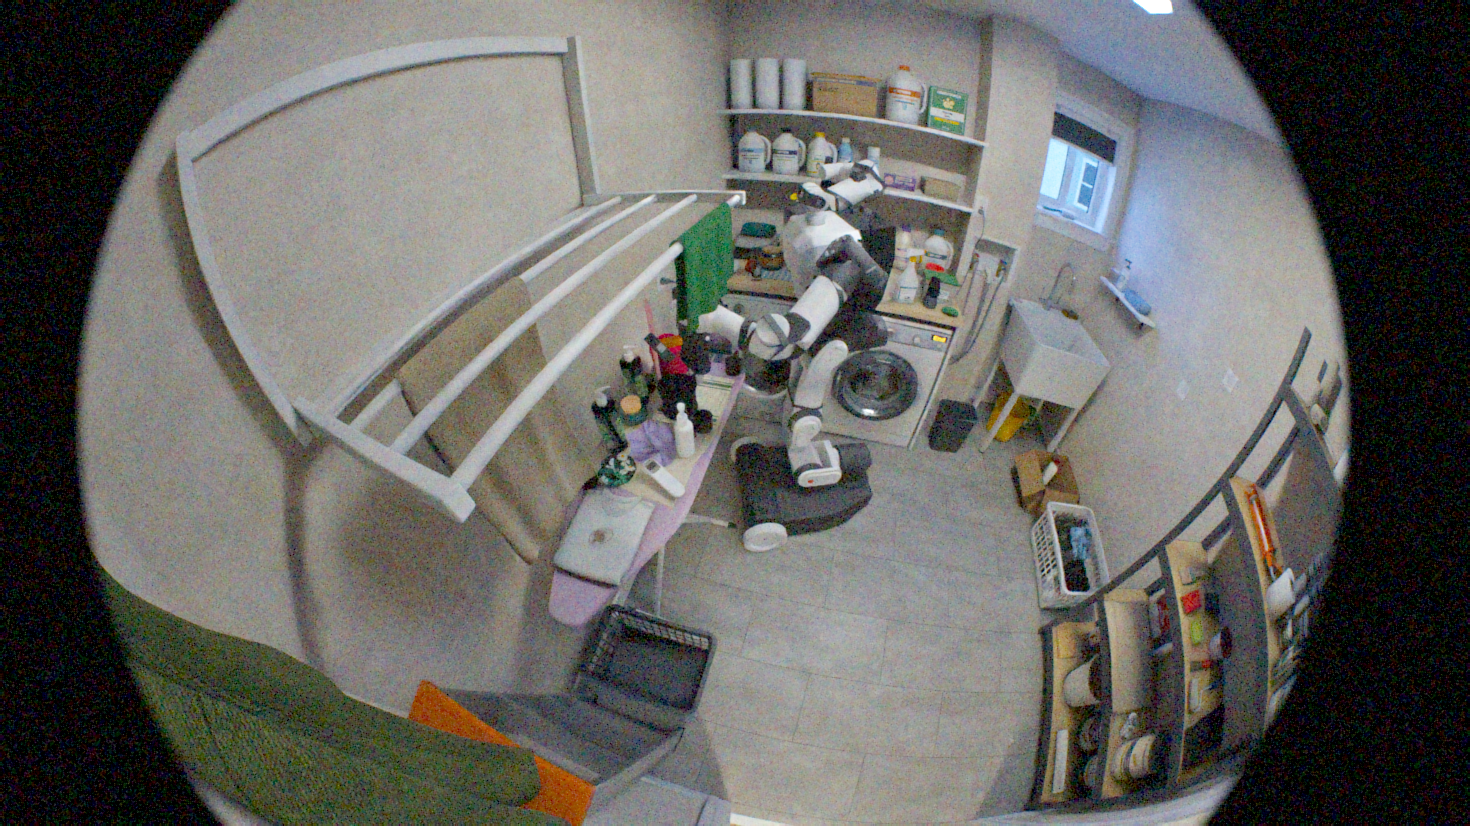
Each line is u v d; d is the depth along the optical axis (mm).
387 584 516
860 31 1207
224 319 184
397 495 543
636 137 1013
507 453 530
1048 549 1436
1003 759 906
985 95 1125
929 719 1137
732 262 777
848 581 1648
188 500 152
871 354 1806
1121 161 995
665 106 1107
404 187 423
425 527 611
